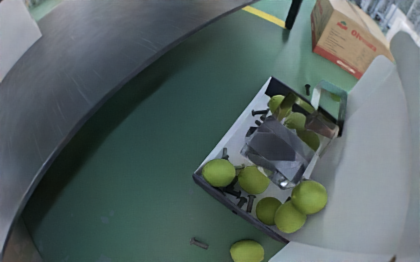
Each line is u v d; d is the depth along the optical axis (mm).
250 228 339
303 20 736
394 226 66
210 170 319
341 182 221
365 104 250
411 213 52
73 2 440
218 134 432
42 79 224
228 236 332
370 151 174
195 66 531
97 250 300
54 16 401
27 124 181
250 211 343
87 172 383
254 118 451
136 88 494
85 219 331
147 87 495
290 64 551
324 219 204
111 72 216
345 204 174
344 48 486
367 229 102
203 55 554
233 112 459
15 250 227
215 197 350
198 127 440
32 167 153
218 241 328
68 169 383
